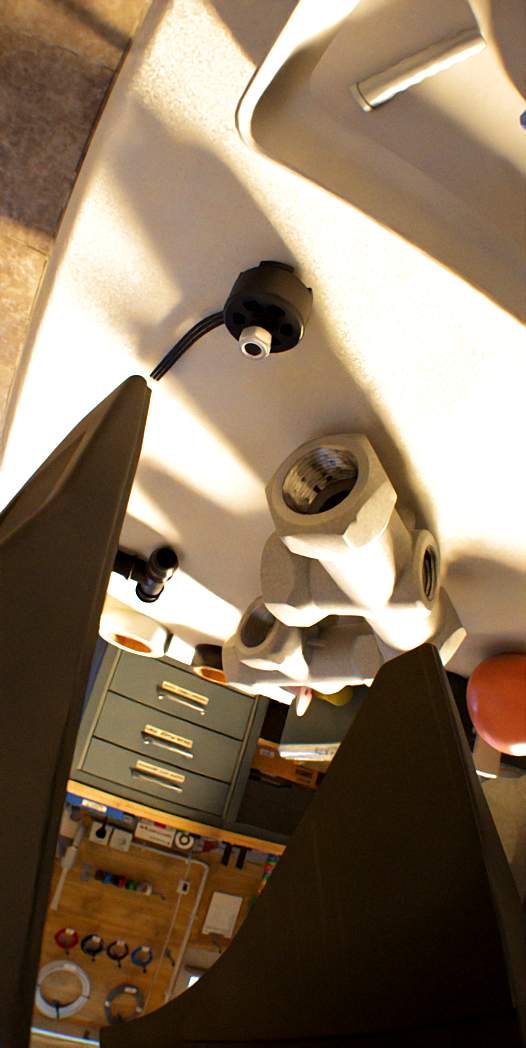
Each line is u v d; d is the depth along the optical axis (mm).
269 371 201
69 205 163
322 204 141
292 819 2709
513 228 126
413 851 91
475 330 161
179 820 1835
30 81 781
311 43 100
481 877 81
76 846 2175
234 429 234
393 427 208
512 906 80
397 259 149
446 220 127
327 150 119
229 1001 93
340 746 113
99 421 64
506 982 67
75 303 196
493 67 94
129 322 198
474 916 77
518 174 113
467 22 87
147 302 188
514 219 124
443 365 176
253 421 227
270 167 136
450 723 100
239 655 330
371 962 83
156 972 2137
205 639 480
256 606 340
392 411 201
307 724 507
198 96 122
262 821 2641
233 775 2004
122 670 1958
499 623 315
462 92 101
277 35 88
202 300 181
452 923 79
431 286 153
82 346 215
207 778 1960
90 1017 1936
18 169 946
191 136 132
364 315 169
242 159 135
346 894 94
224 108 124
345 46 100
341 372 192
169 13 104
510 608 297
